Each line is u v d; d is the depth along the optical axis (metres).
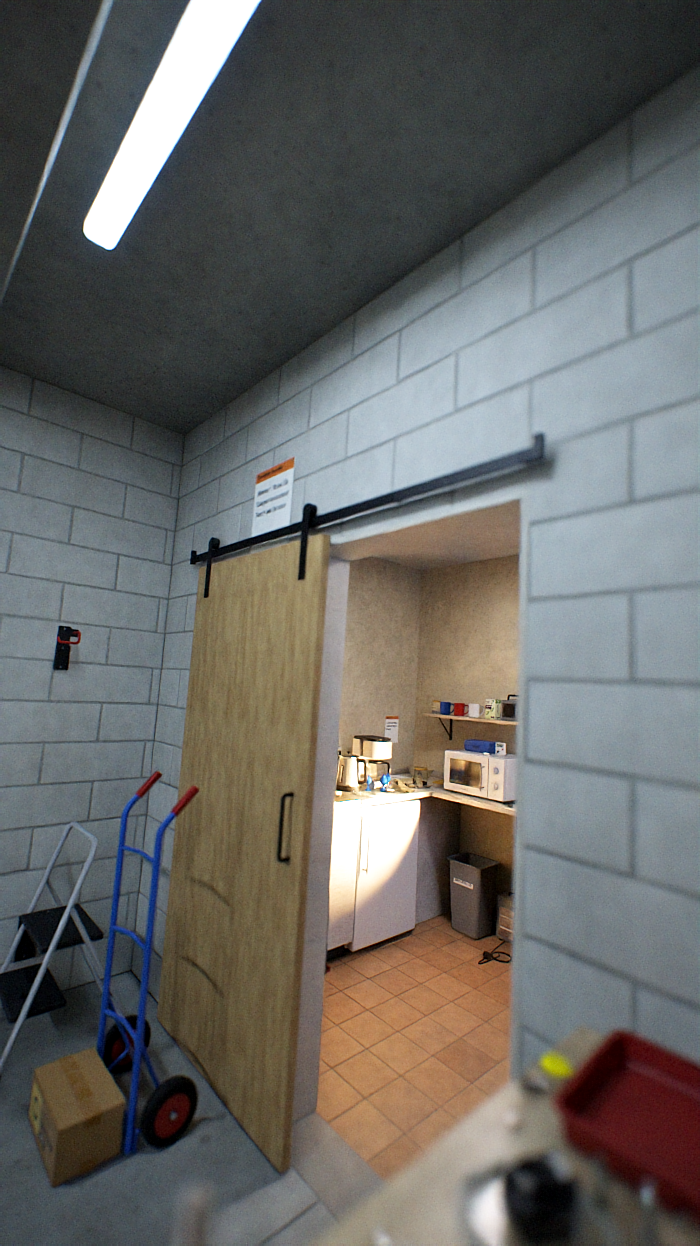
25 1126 1.818
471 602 4.140
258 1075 1.827
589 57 1.201
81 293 2.046
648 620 1.134
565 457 1.324
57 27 1.022
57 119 1.192
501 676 3.862
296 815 1.848
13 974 2.311
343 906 3.042
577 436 1.310
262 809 2.004
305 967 1.963
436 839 3.776
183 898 2.371
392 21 1.158
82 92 1.337
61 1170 1.616
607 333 1.283
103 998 2.022
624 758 1.136
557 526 1.317
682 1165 0.760
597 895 1.142
